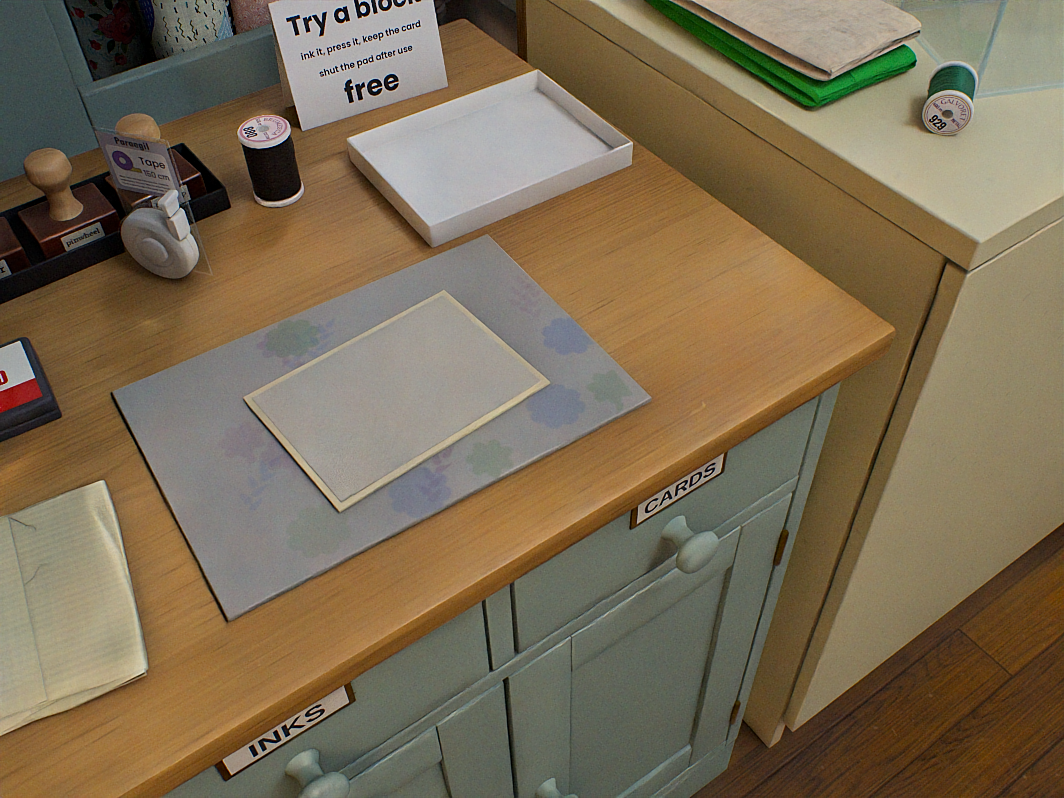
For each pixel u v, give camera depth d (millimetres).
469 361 632
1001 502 1044
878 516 830
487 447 589
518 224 733
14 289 687
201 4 916
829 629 962
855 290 724
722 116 760
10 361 626
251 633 515
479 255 705
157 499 574
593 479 576
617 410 606
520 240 721
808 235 740
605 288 685
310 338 653
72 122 894
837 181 691
